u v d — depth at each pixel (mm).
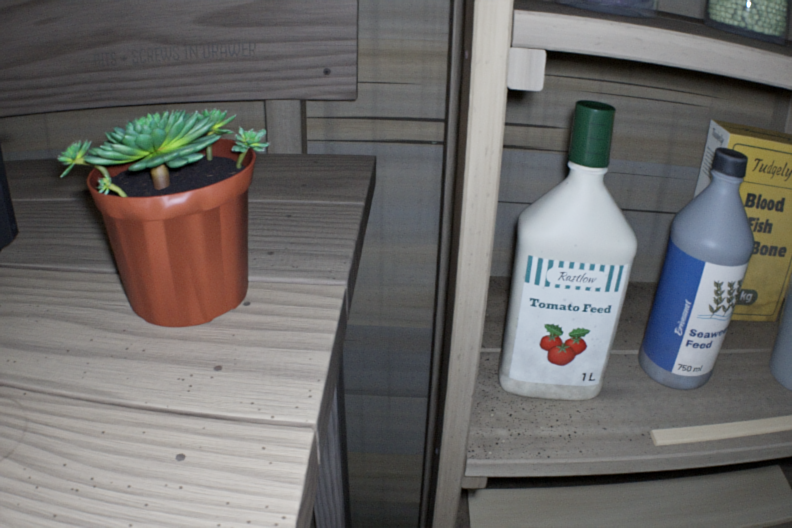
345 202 513
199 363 315
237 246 345
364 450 894
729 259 437
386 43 607
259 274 400
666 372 505
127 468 242
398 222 707
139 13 543
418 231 711
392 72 622
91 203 505
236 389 298
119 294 372
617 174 665
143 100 590
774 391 498
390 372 815
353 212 492
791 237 553
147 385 295
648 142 644
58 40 554
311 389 301
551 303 454
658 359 509
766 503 736
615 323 461
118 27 550
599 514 756
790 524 707
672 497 772
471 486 468
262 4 541
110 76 576
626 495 783
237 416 281
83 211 490
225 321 351
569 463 439
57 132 660
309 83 580
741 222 436
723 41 284
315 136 660
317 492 783
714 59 288
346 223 473
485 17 291
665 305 492
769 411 473
